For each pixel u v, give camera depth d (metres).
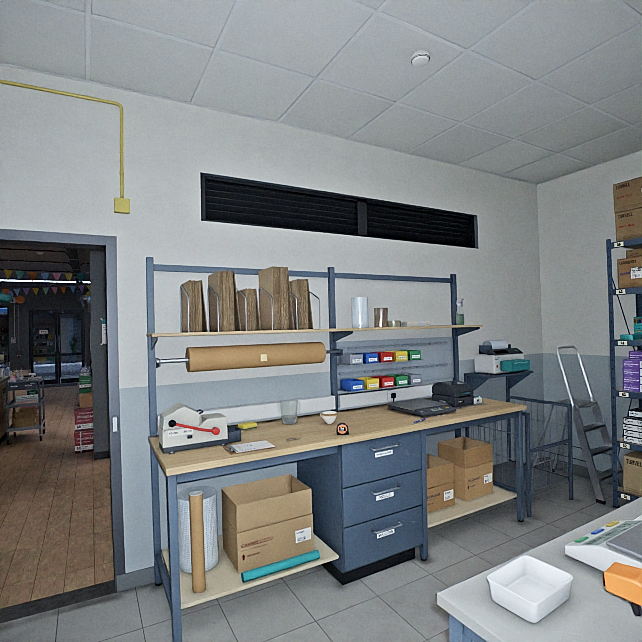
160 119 2.590
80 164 2.371
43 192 2.281
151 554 2.506
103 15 1.885
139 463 2.489
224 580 2.170
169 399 2.582
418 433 2.667
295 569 2.264
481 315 3.954
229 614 2.206
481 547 2.814
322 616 2.176
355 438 2.400
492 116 2.942
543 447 3.325
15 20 1.882
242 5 1.863
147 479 2.508
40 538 3.058
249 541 2.266
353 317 3.003
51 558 2.778
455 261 3.803
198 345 2.676
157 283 2.564
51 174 2.301
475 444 3.378
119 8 1.848
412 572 2.552
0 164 2.185
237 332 2.479
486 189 4.033
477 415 2.890
